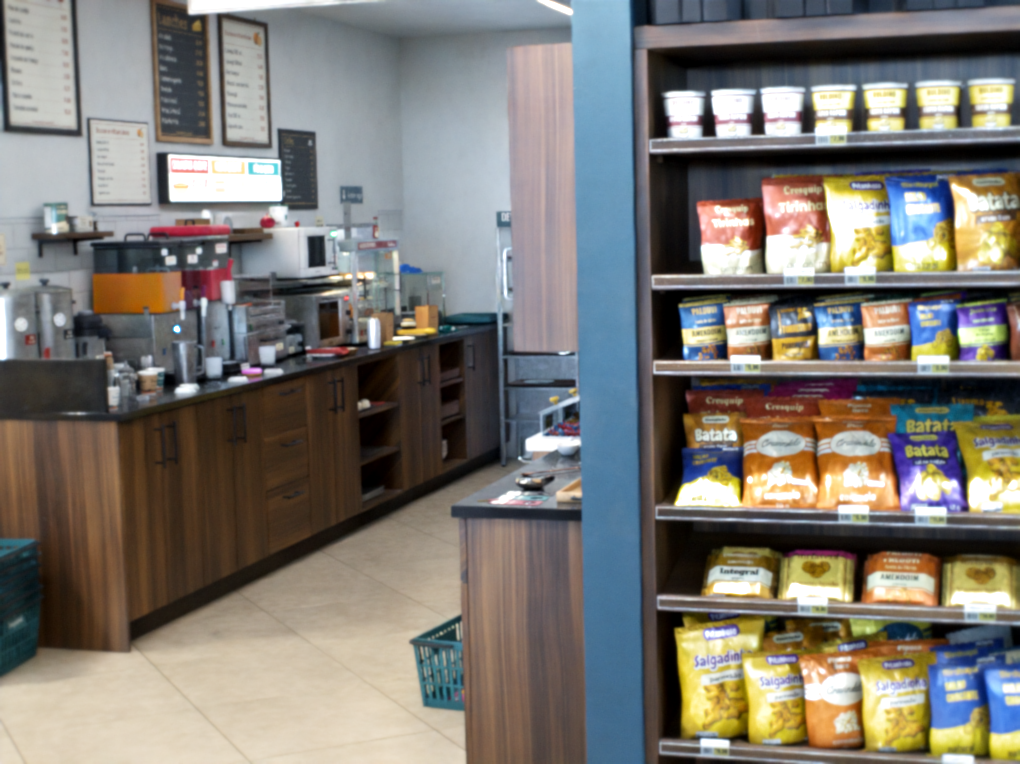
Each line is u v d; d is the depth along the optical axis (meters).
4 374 6.228
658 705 3.504
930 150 3.577
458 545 8.083
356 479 8.349
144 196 7.678
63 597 6.265
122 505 6.162
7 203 6.654
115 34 7.444
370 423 8.993
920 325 3.288
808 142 3.290
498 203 10.772
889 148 3.382
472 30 10.536
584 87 3.386
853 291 3.708
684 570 3.634
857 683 3.432
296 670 5.924
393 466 8.980
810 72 3.686
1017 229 3.264
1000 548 3.618
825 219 3.354
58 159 7.008
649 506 3.457
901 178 3.296
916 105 3.628
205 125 8.260
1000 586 3.313
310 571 7.572
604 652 3.497
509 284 10.807
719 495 3.455
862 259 3.318
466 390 10.008
